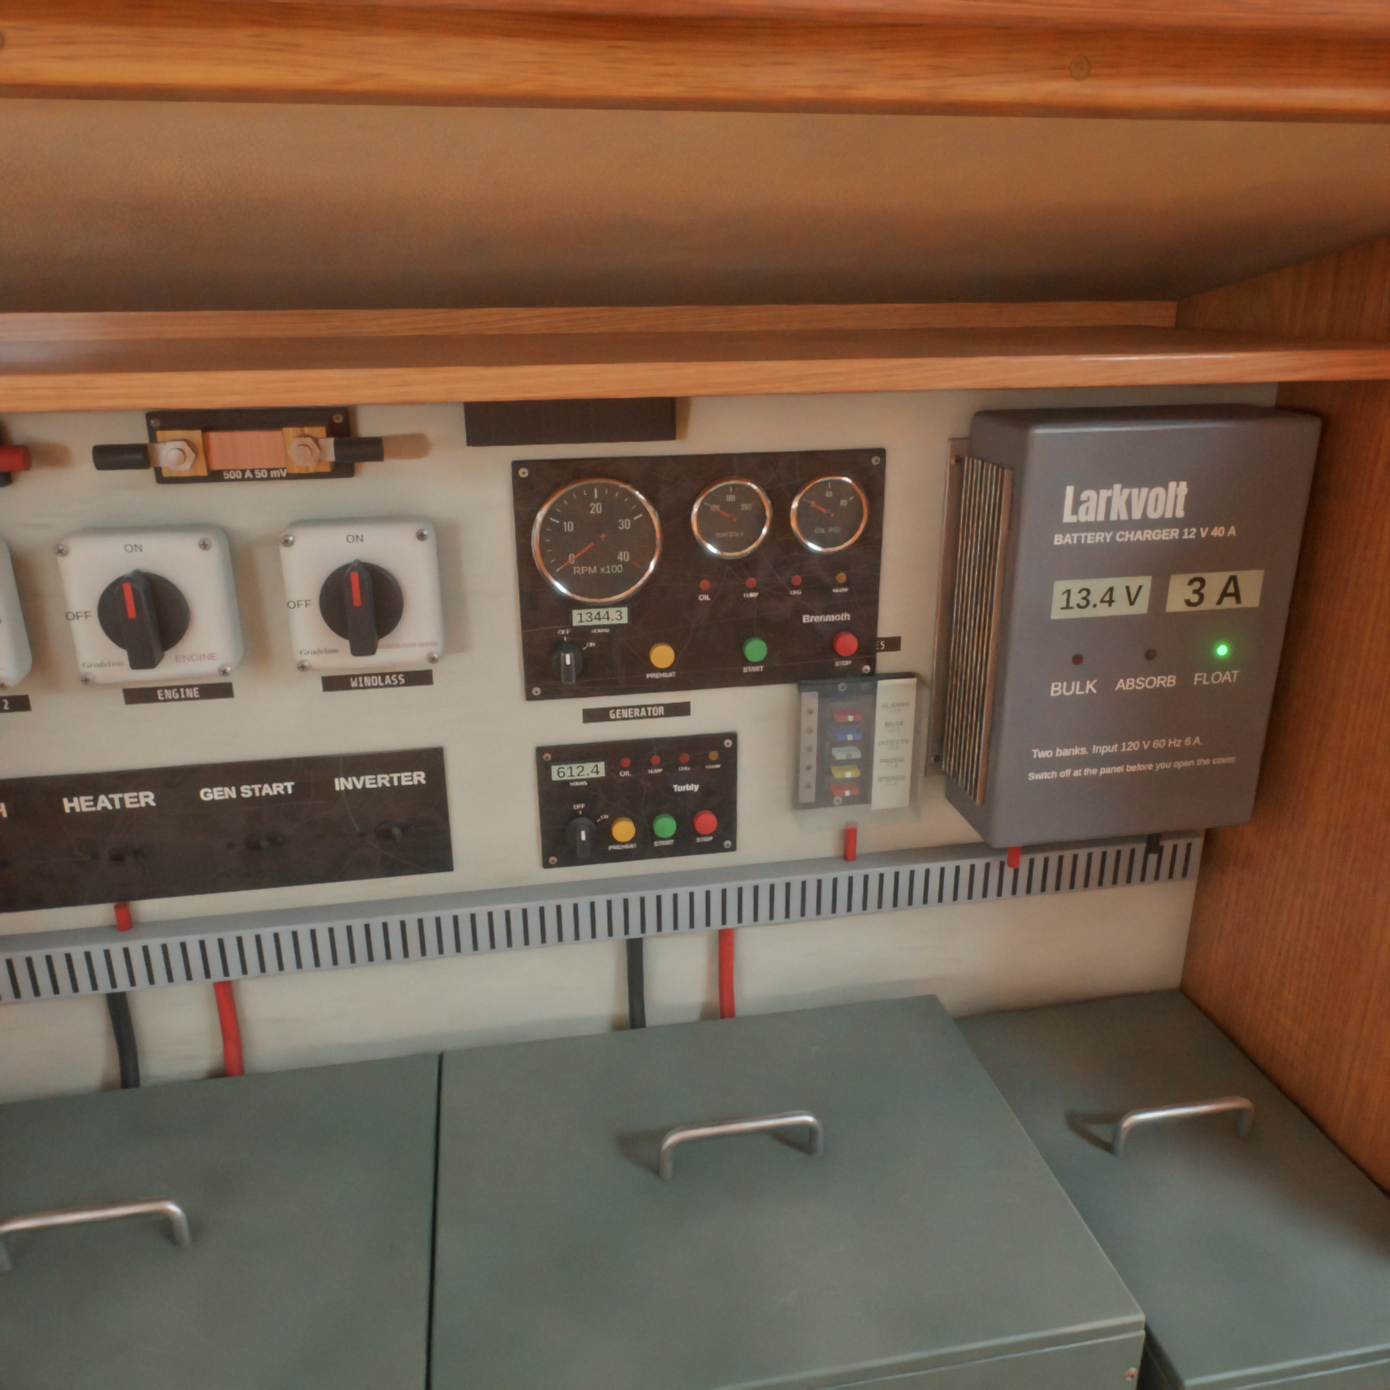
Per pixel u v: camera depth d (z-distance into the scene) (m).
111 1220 0.708
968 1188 0.729
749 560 0.808
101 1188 0.733
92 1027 0.843
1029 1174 0.740
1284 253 0.853
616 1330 0.632
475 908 0.836
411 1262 0.676
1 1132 0.782
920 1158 0.754
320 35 0.428
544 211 0.650
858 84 0.468
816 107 0.486
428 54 0.436
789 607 0.826
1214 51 0.489
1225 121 0.539
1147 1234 0.750
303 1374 0.608
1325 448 0.800
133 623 0.685
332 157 0.538
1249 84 0.496
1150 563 0.766
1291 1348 0.670
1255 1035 0.921
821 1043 0.868
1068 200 0.673
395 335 0.936
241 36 0.423
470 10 0.434
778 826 0.891
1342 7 0.446
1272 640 0.804
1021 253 0.815
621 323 0.969
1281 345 0.728
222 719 0.783
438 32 0.434
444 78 0.440
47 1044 0.841
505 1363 0.613
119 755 0.779
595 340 0.840
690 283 0.875
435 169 0.563
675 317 0.975
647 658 0.819
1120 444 0.733
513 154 0.545
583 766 0.836
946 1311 0.642
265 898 0.833
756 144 0.545
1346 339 0.789
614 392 0.612
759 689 0.848
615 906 0.856
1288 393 0.832
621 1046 0.866
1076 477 0.735
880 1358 0.615
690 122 0.510
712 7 0.411
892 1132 0.777
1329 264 0.864
